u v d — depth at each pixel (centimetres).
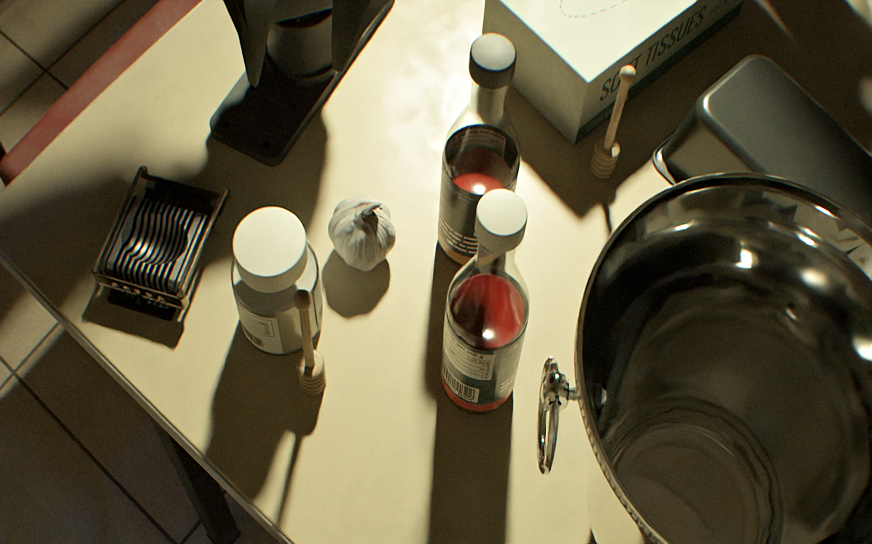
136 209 72.0
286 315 67.2
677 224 54.6
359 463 70.0
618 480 47.5
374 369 72.1
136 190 75.4
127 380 70.9
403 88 79.6
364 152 77.5
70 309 72.2
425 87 79.7
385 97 79.2
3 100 166.5
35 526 144.4
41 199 74.9
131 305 72.1
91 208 74.8
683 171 77.7
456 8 82.5
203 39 80.2
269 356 71.9
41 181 75.3
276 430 70.3
